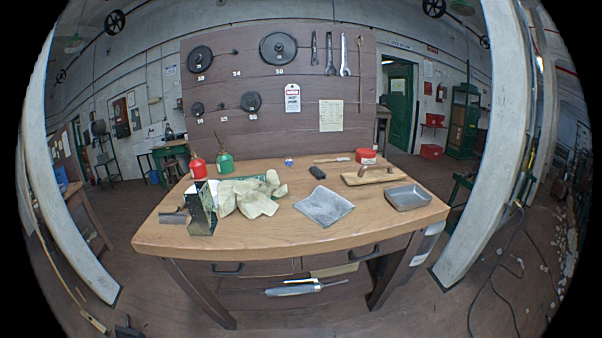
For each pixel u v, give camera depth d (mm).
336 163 881
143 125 2458
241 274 505
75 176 684
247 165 893
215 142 888
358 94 901
